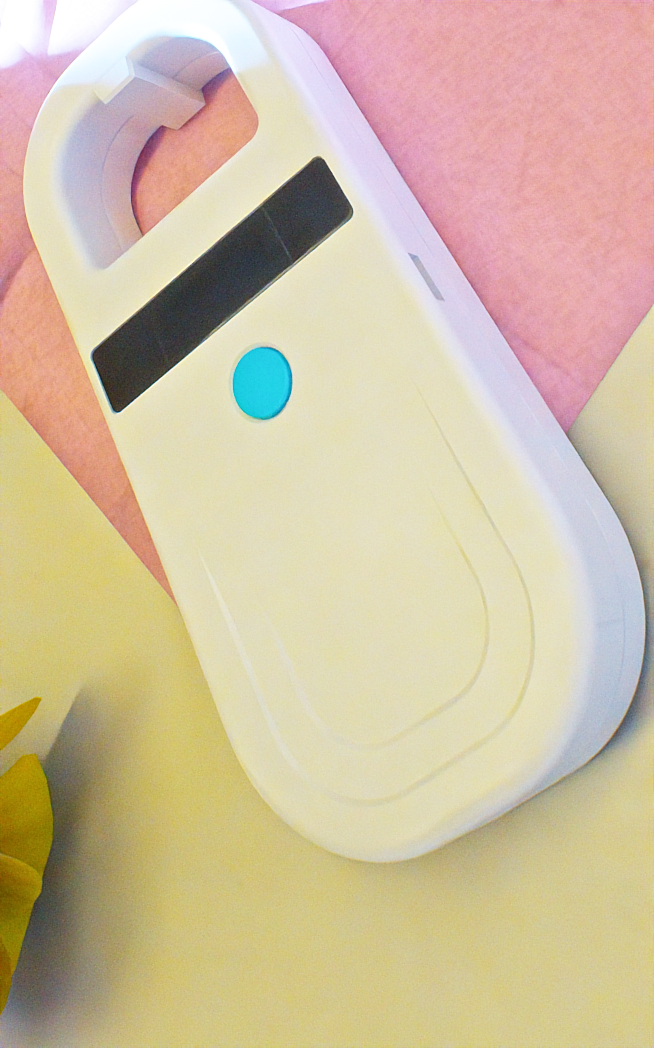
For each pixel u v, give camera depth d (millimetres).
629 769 164
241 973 188
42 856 212
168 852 199
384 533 166
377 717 162
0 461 240
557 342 181
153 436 191
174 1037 192
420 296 171
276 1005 184
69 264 210
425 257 181
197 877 195
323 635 168
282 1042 182
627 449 172
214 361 188
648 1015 157
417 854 155
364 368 173
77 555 223
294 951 184
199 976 192
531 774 149
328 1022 179
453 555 160
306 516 173
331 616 168
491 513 158
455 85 200
